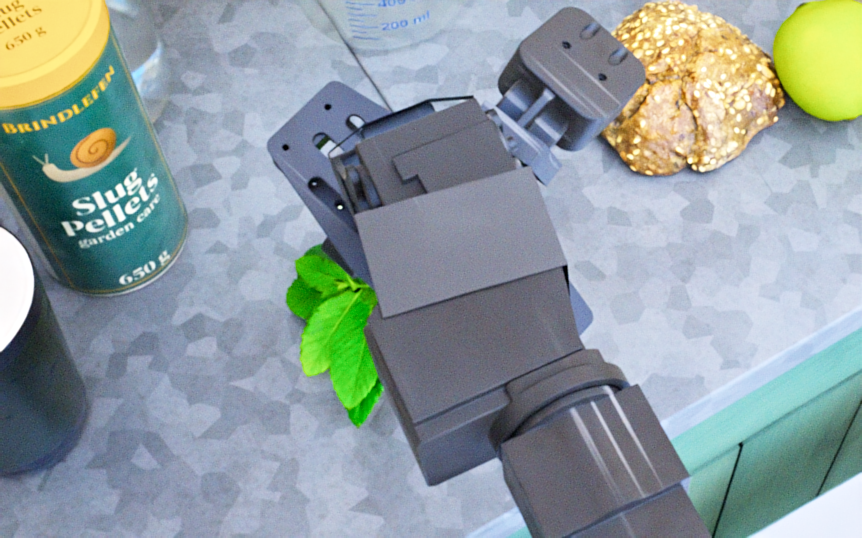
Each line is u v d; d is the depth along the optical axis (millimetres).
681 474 400
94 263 713
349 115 580
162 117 809
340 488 691
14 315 594
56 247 700
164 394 715
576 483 397
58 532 673
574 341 416
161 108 801
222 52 837
